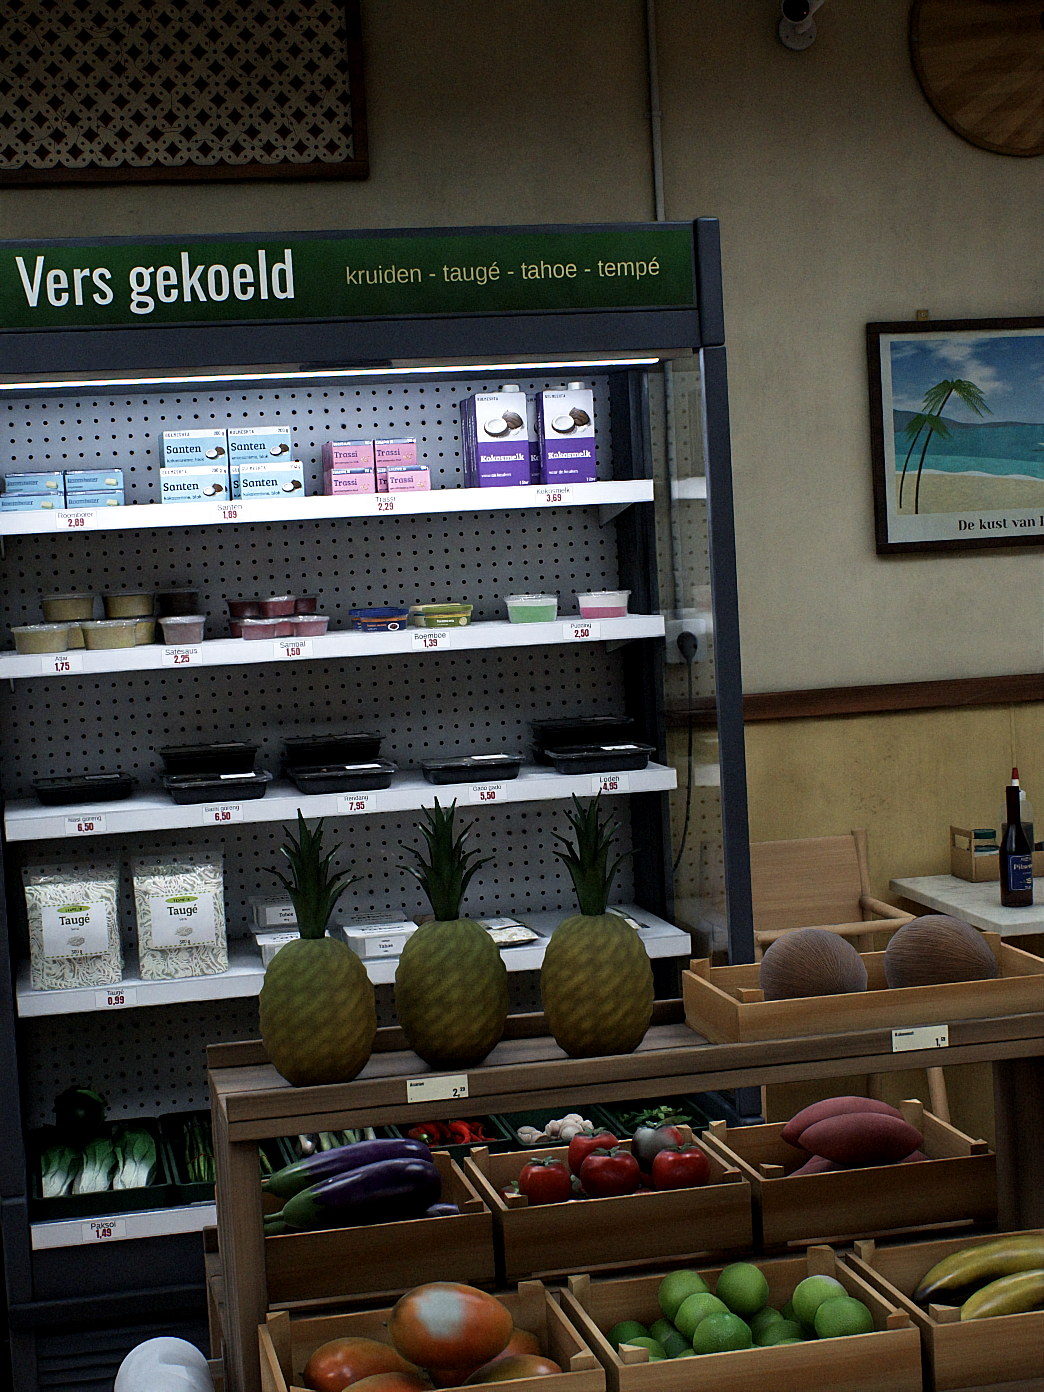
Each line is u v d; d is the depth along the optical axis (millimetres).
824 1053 2377
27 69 4339
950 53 4673
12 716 4258
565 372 4311
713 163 4641
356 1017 2336
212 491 4041
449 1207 2665
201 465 4087
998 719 4834
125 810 3958
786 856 4613
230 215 4449
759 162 4661
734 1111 3977
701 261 3831
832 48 4678
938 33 4677
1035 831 4867
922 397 4747
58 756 4280
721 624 3874
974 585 4810
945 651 4805
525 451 4149
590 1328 2195
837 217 4701
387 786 4094
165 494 4026
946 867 4829
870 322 4729
